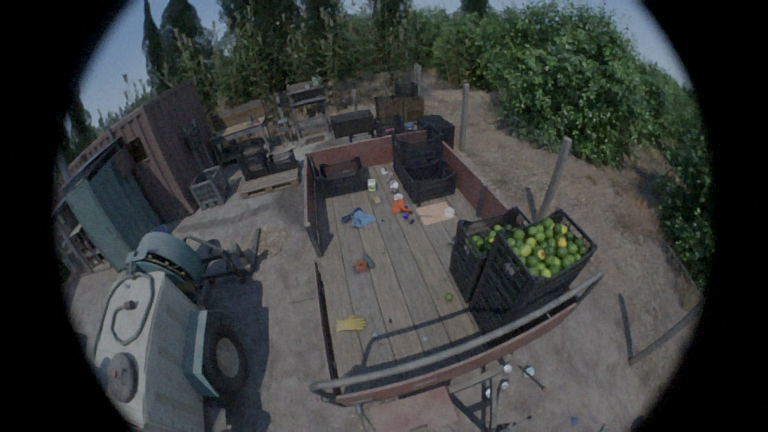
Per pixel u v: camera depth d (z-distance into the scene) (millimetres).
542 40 4507
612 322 1969
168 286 1570
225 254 2654
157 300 1388
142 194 3465
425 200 2810
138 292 1410
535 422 1450
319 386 802
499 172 4416
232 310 2652
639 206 3121
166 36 5031
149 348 1058
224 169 5559
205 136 5146
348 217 2659
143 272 1660
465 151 5053
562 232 1253
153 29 4871
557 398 1566
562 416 1398
